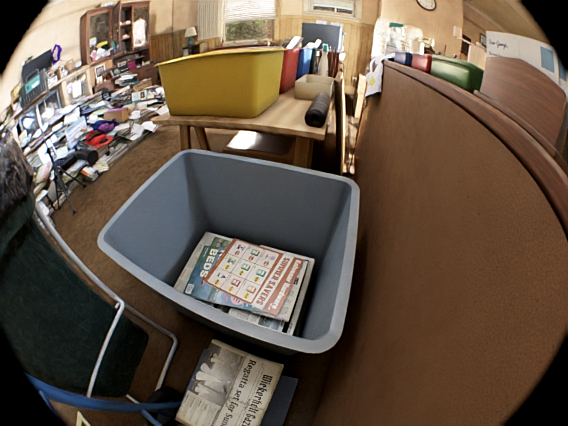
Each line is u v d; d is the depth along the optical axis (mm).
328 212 610
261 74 518
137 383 399
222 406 309
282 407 435
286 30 2665
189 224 726
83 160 1284
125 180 1253
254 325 273
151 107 1865
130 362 346
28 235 114
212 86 532
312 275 826
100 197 1108
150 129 1752
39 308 108
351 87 3100
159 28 2492
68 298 193
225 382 366
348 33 2451
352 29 2379
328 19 2357
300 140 662
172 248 644
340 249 430
